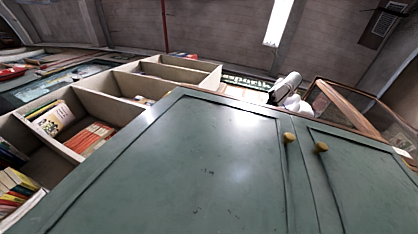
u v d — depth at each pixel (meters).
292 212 0.203
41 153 0.610
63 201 0.172
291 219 0.194
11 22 3.038
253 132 0.365
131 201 0.195
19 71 1.346
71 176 0.206
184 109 0.416
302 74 2.343
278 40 1.727
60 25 3.218
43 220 0.144
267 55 2.338
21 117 0.462
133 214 0.181
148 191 0.212
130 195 0.202
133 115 0.706
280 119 0.435
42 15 3.118
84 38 3.324
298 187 0.246
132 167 0.242
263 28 2.072
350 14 1.501
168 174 0.241
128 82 1.033
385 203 0.216
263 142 0.338
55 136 0.717
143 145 0.287
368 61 1.777
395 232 0.170
